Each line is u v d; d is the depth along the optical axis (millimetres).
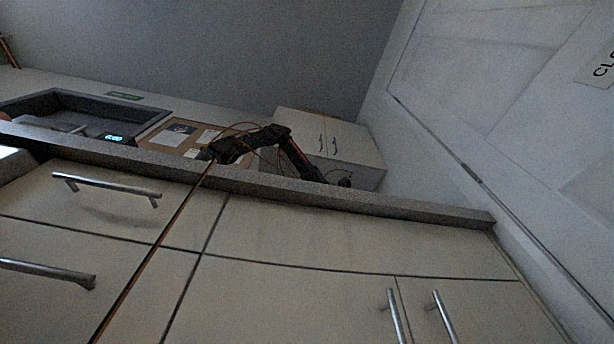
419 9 1111
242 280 283
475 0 727
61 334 183
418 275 358
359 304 294
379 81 1583
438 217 476
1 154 290
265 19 1468
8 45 1508
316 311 273
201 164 405
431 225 481
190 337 215
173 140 1309
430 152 823
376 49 1598
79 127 644
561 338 307
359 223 432
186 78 1745
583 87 374
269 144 747
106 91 1633
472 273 388
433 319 297
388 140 1253
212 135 1471
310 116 1506
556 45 434
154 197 314
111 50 1575
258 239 344
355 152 1224
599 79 348
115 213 308
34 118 617
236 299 261
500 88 579
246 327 238
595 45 361
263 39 1557
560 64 421
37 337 175
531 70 494
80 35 1491
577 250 340
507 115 535
